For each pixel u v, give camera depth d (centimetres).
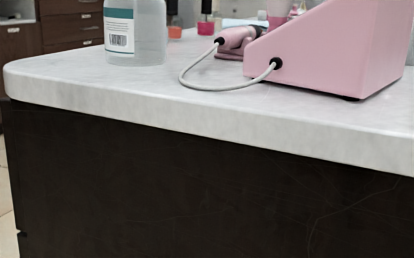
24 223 45.6
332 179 29.5
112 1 40.9
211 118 31.0
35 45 236.9
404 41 38.9
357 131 26.9
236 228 34.1
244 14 364.7
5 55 219.3
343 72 32.0
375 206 28.8
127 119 34.3
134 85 34.9
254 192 32.4
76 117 37.8
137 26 44.1
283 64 35.0
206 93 33.4
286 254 32.8
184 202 35.5
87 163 38.9
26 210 44.5
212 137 31.5
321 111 29.8
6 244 138.5
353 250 30.4
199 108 31.2
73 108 36.4
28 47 232.5
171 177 35.3
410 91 37.0
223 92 33.9
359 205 29.3
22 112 40.5
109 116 35.0
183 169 34.6
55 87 36.5
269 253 33.5
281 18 62.5
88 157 38.6
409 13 38.0
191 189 34.8
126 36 41.2
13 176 44.1
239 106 30.2
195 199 35.0
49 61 43.4
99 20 285.5
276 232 32.7
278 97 33.1
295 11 129.6
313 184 30.2
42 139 40.5
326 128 27.7
